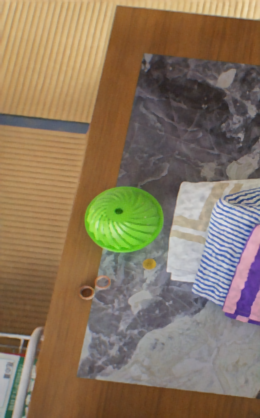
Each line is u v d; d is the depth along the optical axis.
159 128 1.476
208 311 1.401
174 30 1.520
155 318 1.398
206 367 1.380
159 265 1.419
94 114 1.483
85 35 2.374
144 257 1.422
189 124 1.478
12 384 1.767
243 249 1.342
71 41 2.369
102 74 1.501
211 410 1.364
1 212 2.254
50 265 2.221
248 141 1.470
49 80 2.342
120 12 1.529
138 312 1.401
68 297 1.408
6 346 2.050
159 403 1.367
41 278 2.213
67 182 2.273
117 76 1.500
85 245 1.428
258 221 1.366
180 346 1.388
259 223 1.342
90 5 2.395
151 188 1.451
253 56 1.508
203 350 1.386
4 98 2.330
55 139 2.302
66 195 2.265
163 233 1.432
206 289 1.376
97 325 1.396
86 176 1.457
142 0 2.398
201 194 1.407
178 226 1.405
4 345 2.051
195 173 1.457
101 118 1.481
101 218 1.341
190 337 1.391
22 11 2.391
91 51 2.362
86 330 1.394
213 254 1.365
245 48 1.512
